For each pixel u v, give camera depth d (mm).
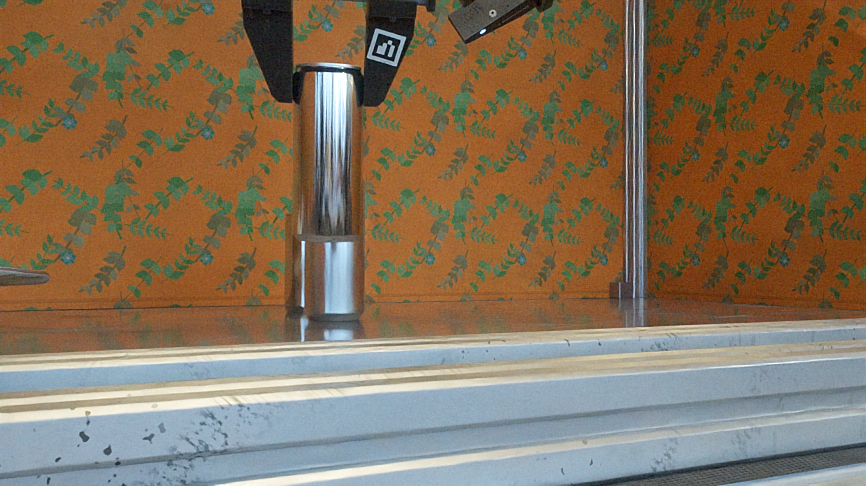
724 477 224
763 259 1185
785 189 1153
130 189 1044
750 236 1206
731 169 1240
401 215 1219
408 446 193
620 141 1415
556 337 307
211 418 167
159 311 922
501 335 315
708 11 1286
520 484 201
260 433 172
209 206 1089
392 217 1212
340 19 1180
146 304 1051
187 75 1079
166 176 1065
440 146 1252
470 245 1273
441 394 192
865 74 1049
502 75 1306
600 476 213
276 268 1130
